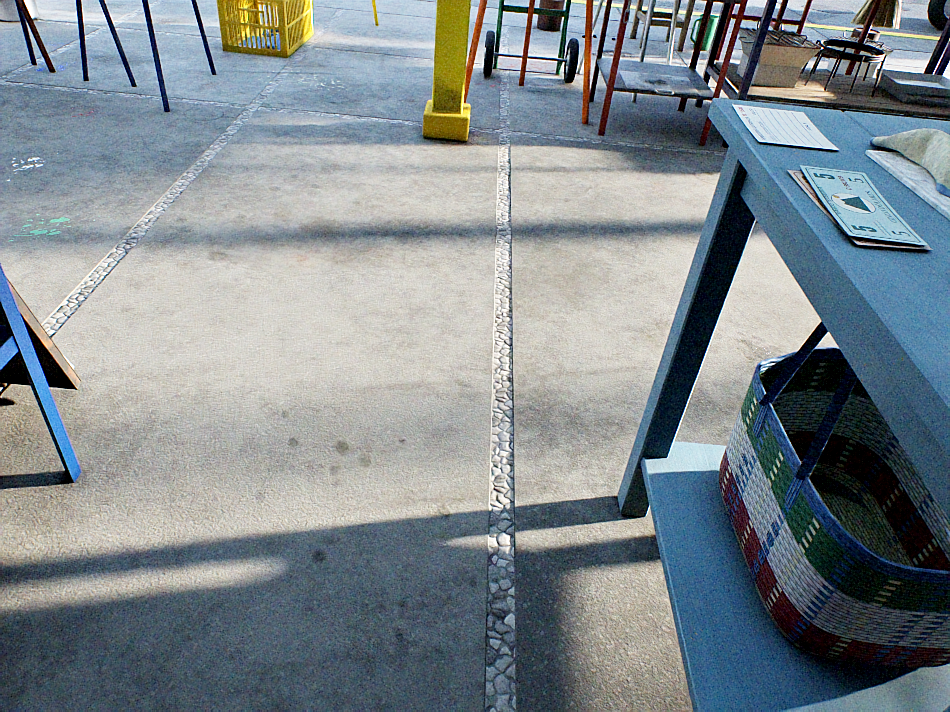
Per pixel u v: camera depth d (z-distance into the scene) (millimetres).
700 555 1022
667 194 2477
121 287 1720
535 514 1260
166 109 2688
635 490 1233
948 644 836
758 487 958
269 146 2511
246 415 1399
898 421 526
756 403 973
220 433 1353
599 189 2460
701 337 1022
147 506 1200
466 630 1067
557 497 1297
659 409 1112
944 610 789
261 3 3725
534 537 1219
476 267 1949
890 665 890
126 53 3247
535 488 1310
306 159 2447
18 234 1877
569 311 1810
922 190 677
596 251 2087
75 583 1073
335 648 1026
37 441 1296
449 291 1837
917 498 1029
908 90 2919
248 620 1049
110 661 982
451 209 2229
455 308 1775
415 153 2578
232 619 1048
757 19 4003
